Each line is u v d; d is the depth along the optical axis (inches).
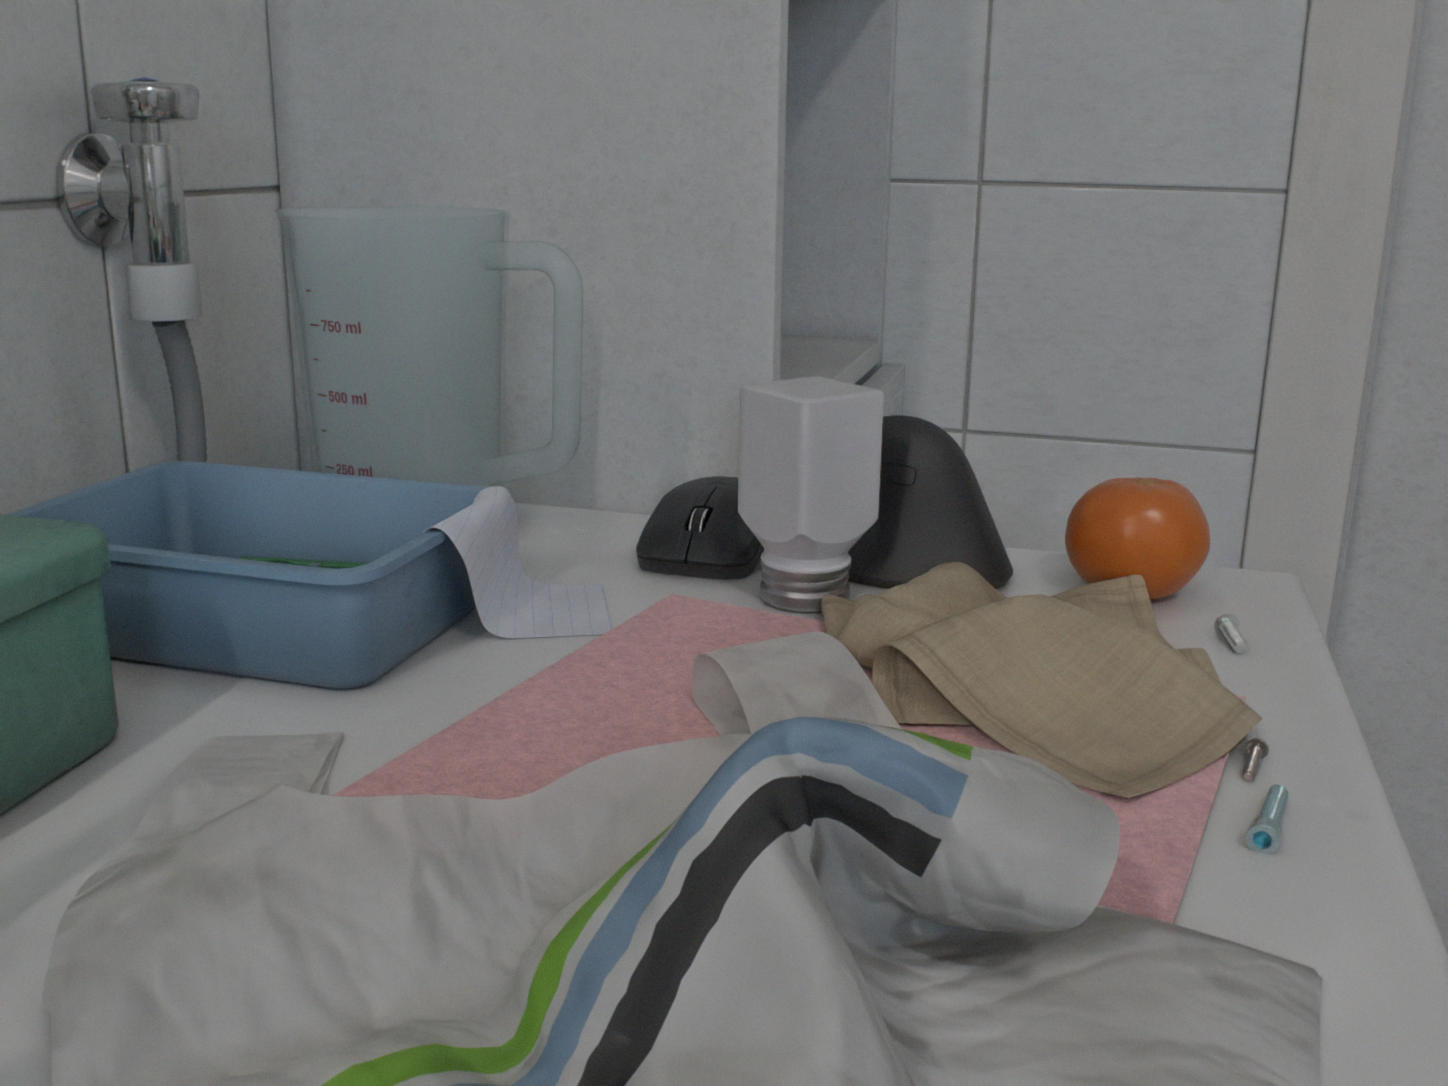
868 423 22.35
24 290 24.66
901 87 42.04
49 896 14.15
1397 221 42.26
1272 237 40.28
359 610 18.93
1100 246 41.71
